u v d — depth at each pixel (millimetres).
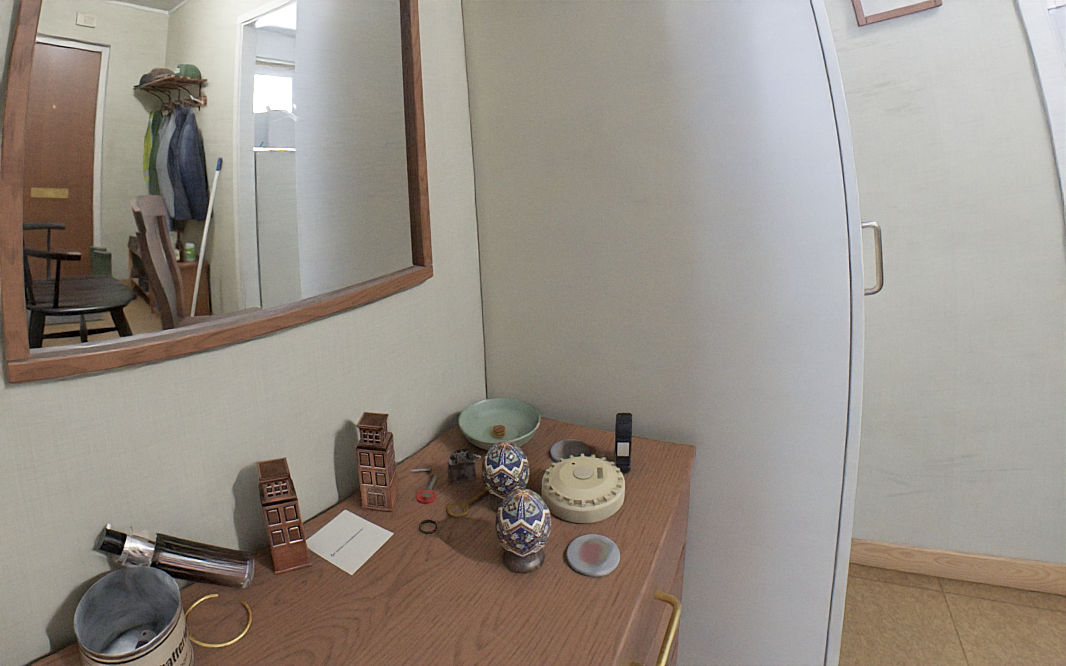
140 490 248
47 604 144
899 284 616
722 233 493
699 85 562
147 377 305
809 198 432
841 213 400
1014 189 496
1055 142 450
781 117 480
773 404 374
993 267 485
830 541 252
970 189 565
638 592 207
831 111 438
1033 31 519
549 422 528
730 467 373
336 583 247
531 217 684
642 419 475
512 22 788
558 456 436
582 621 190
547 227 662
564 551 275
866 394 577
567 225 641
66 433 230
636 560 244
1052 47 485
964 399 433
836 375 339
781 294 420
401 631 196
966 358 462
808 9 481
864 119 769
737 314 448
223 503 294
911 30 727
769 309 423
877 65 771
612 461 409
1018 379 375
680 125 568
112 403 271
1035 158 478
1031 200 465
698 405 435
